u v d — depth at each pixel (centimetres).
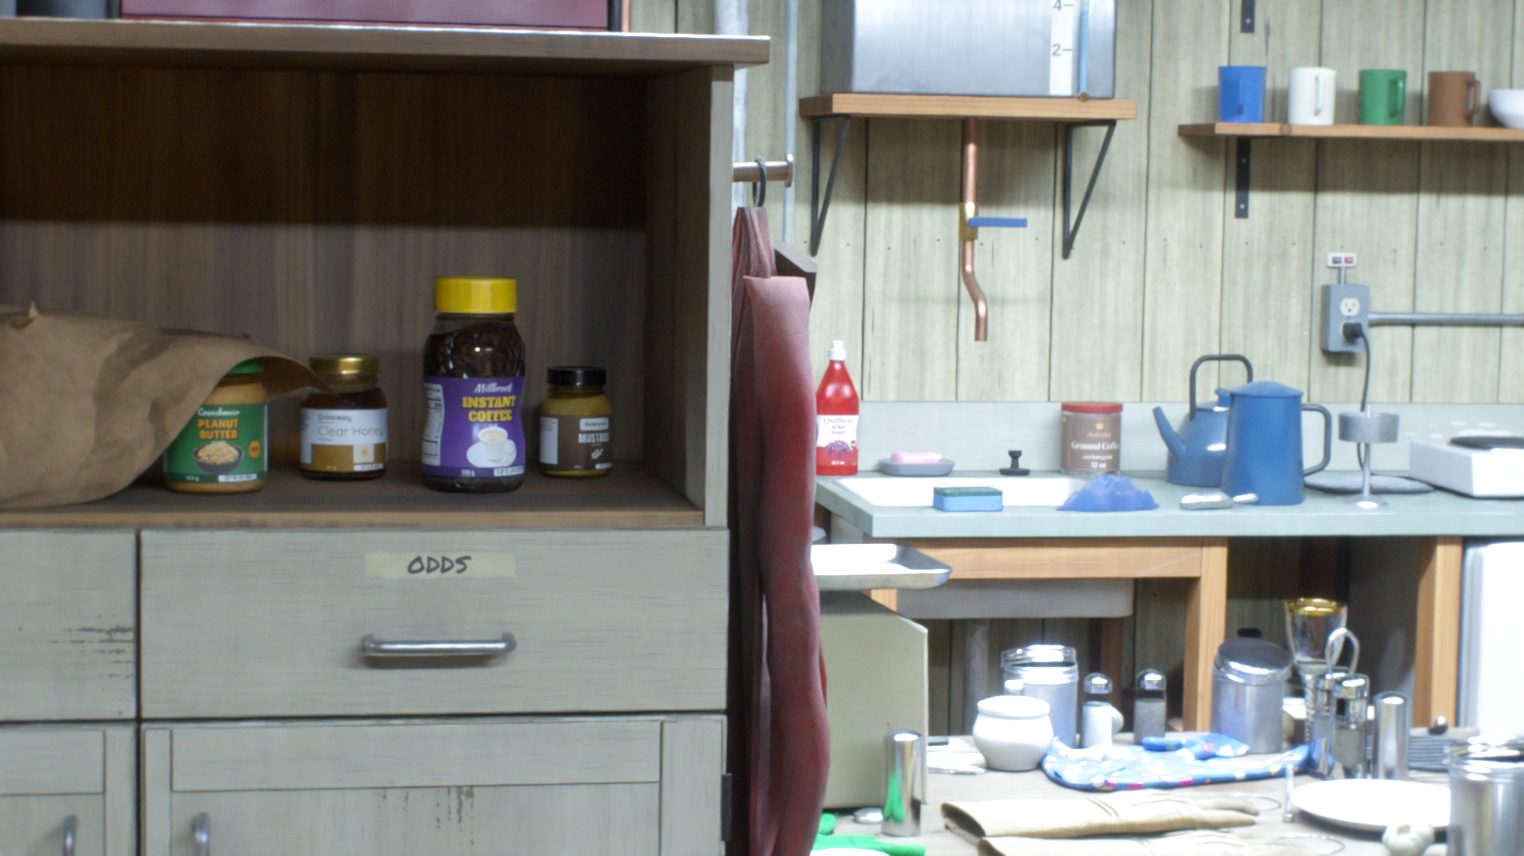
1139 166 479.9
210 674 200.7
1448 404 491.0
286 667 201.6
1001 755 306.0
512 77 239.4
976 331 446.1
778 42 467.4
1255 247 484.7
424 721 203.7
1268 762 311.7
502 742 204.4
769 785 215.6
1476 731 334.1
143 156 234.8
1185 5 478.8
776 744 216.3
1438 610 432.2
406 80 237.9
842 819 282.6
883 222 473.2
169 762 200.5
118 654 199.5
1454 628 433.0
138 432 209.3
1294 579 491.3
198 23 194.7
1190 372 461.5
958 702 482.9
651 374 238.2
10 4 442.1
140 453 208.4
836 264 472.4
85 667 199.2
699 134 210.6
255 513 202.2
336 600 201.8
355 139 237.6
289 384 219.1
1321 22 483.7
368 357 223.3
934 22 442.6
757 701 211.5
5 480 209.6
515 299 218.2
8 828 199.3
